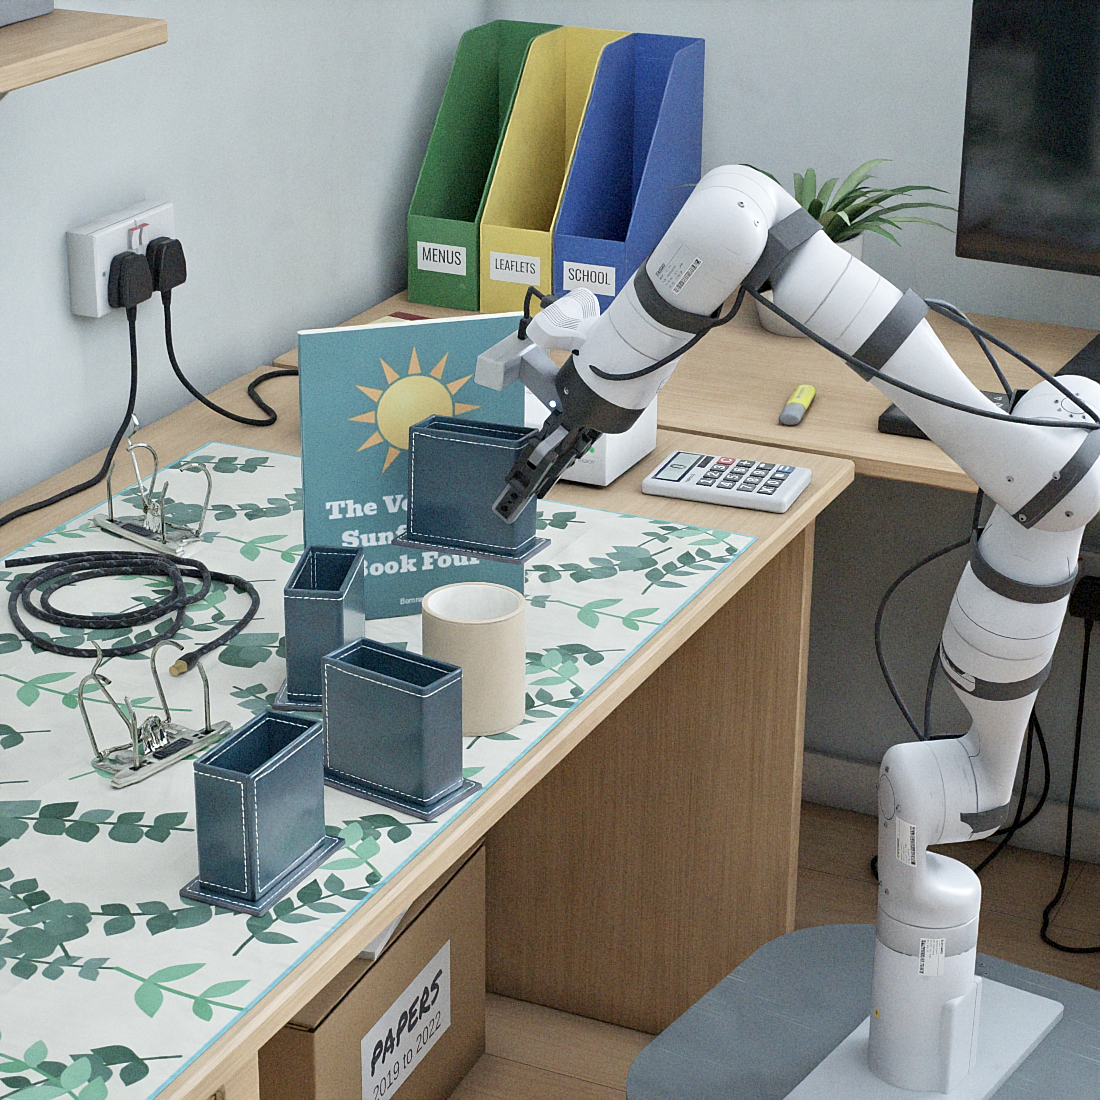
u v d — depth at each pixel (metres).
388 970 2.665
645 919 2.955
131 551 2.402
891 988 2.338
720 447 2.706
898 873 2.289
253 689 2.141
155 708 2.106
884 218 3.233
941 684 3.420
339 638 2.085
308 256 3.054
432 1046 2.813
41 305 2.583
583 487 2.592
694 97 3.172
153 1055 1.634
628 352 2.018
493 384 2.073
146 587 2.341
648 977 2.981
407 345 2.191
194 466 2.421
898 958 2.322
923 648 3.413
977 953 2.609
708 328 1.997
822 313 1.952
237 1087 1.695
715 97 3.276
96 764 2.008
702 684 2.815
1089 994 2.538
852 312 1.948
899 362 1.953
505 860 3.014
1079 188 2.896
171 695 2.129
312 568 2.170
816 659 3.488
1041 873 3.373
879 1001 2.358
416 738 1.921
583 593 2.336
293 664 2.099
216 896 1.812
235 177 2.876
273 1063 2.546
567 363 2.066
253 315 2.962
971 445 1.961
